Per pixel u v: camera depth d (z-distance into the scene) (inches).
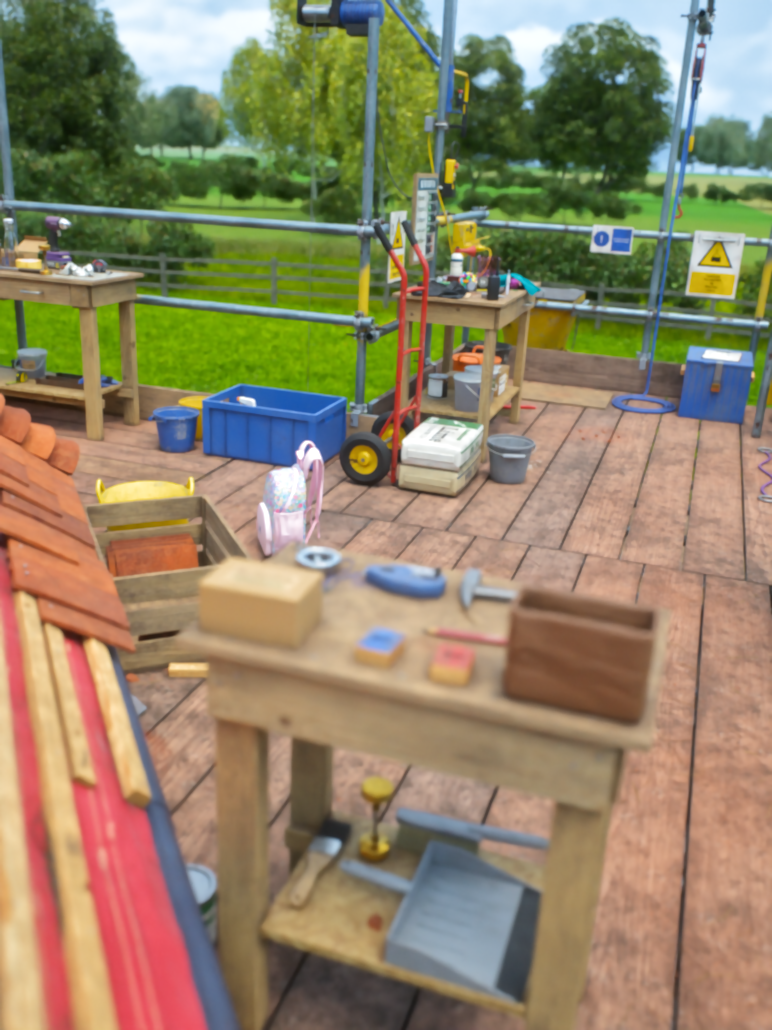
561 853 50.85
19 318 211.40
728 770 94.58
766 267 236.02
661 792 90.80
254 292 1074.57
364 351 187.40
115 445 187.99
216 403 179.94
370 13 215.72
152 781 65.24
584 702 46.94
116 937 47.65
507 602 59.22
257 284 1142.83
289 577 54.10
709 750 97.70
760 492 179.04
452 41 212.13
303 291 1115.53
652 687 50.26
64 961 43.49
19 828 48.28
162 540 126.11
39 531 90.29
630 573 140.00
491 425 215.95
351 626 55.20
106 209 193.39
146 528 127.06
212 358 746.68
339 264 1477.35
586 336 929.18
